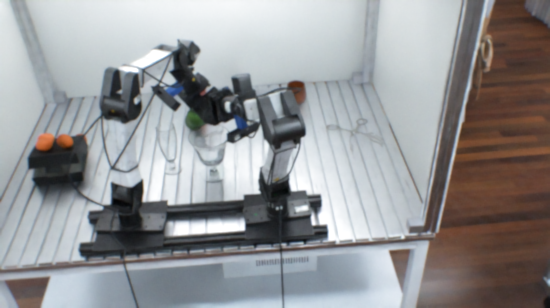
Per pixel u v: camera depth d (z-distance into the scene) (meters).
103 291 2.072
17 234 1.660
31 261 1.572
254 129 1.730
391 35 1.941
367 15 2.117
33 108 2.117
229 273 2.088
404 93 1.831
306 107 2.165
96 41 2.135
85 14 2.065
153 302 2.024
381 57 2.110
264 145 1.975
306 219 1.618
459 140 3.135
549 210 2.663
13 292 2.377
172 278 2.111
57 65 2.187
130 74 1.399
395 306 1.974
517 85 3.586
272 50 2.214
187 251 1.593
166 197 1.771
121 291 2.069
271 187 1.405
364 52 2.232
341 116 2.106
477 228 2.585
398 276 2.375
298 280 2.083
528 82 3.611
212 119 1.728
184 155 1.944
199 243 1.588
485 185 2.823
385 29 2.018
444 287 2.321
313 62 2.261
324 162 1.886
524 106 3.388
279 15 2.123
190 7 2.077
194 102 1.724
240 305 2.001
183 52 1.594
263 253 1.624
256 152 1.944
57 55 2.160
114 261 1.584
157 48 1.574
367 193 1.753
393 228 1.627
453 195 2.771
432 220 1.583
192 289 2.066
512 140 3.118
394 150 1.926
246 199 1.696
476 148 3.071
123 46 2.156
